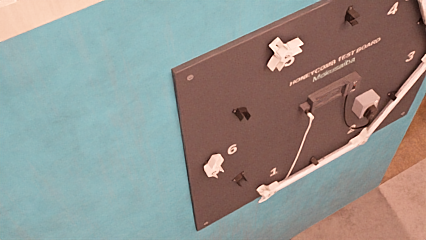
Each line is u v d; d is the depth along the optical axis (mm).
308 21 1401
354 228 2975
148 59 1202
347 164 2515
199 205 1909
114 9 1039
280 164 2027
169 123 1443
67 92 1142
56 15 976
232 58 1342
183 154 1610
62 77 1101
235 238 2447
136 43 1143
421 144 3275
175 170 1658
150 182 1630
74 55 1073
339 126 2060
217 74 1359
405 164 3199
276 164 2006
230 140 1665
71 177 1386
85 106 1207
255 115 1630
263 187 2054
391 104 2082
